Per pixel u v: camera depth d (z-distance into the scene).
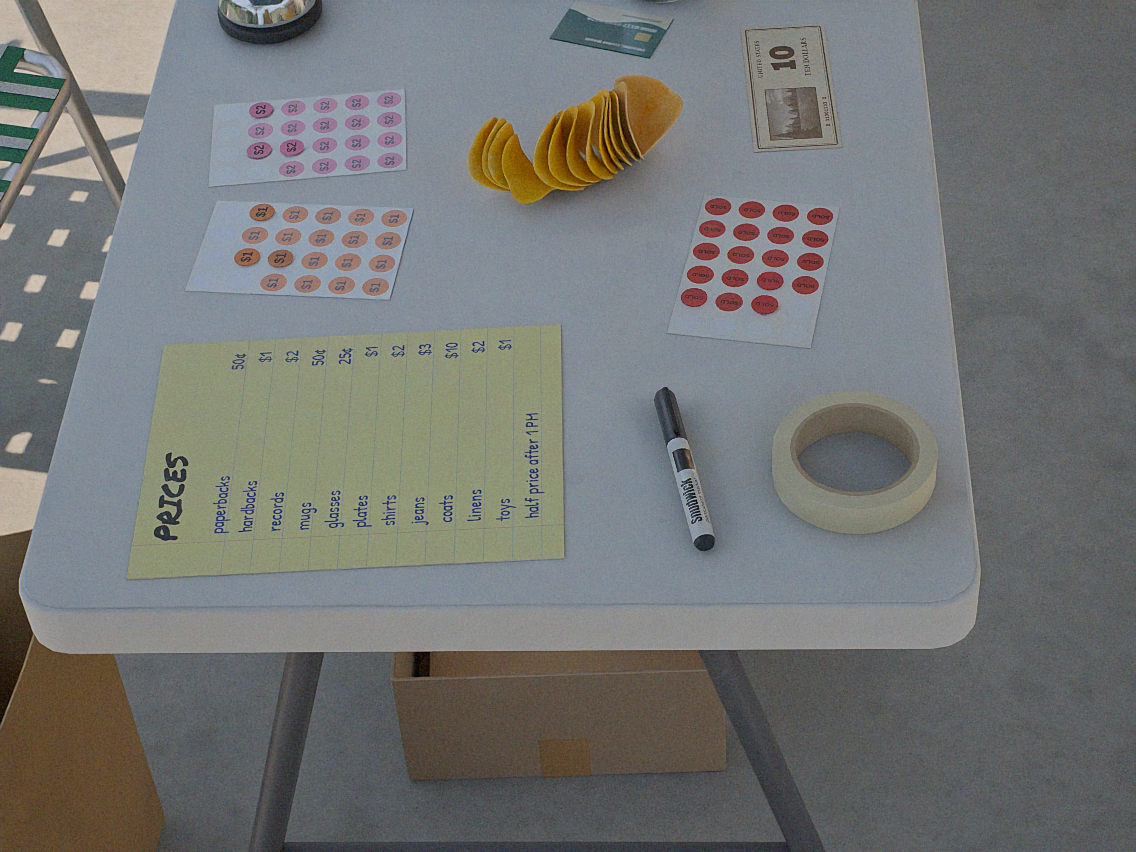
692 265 1.637
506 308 1.618
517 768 2.225
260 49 1.850
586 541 1.461
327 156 1.748
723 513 1.470
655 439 1.520
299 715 1.597
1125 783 2.192
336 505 1.494
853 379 1.548
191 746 2.289
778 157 1.716
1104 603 2.346
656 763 2.218
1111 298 2.660
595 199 1.695
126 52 3.113
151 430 1.553
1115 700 2.260
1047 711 2.256
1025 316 2.648
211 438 1.544
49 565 1.474
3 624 1.997
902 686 2.288
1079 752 2.220
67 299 2.768
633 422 1.532
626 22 1.844
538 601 1.428
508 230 1.677
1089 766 2.208
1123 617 2.332
